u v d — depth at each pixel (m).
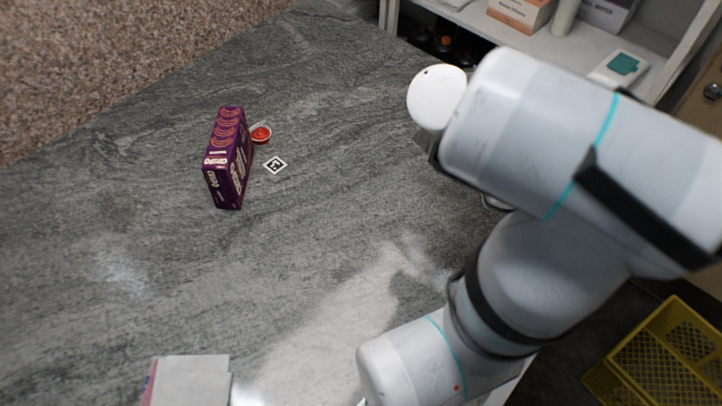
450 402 0.603
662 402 1.810
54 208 1.246
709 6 1.098
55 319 1.068
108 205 1.256
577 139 0.301
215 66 1.603
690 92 1.511
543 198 0.321
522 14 1.530
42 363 1.009
